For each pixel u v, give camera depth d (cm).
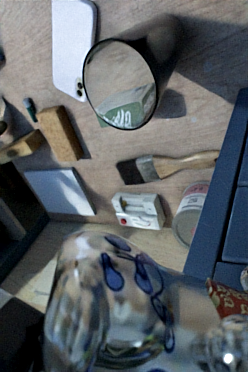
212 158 42.3
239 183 22.1
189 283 8.2
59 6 39.3
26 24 45.5
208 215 20.8
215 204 21.4
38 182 73.3
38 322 6.1
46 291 61.9
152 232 60.9
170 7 33.7
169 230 58.9
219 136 41.0
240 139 26.6
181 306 7.2
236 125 28.9
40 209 105.0
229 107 37.7
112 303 5.7
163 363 6.1
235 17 31.1
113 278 6.2
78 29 40.1
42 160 68.1
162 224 57.1
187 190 48.9
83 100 47.9
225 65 34.7
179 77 38.5
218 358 6.2
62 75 46.8
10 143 67.1
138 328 5.6
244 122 28.6
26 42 47.8
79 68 44.2
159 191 54.6
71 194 68.9
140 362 5.9
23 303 6.5
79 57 42.9
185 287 7.9
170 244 55.7
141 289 6.3
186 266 18.2
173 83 39.5
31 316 6.2
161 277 7.4
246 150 24.8
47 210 80.8
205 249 18.5
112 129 50.5
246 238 17.7
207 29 33.2
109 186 61.4
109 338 5.4
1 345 5.3
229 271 16.5
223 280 16.2
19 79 54.4
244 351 5.8
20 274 71.6
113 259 6.8
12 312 6.1
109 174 58.8
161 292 6.7
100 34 40.3
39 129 61.0
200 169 45.0
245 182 21.8
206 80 37.0
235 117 30.3
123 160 54.1
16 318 6.0
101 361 5.6
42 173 69.5
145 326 5.7
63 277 5.5
